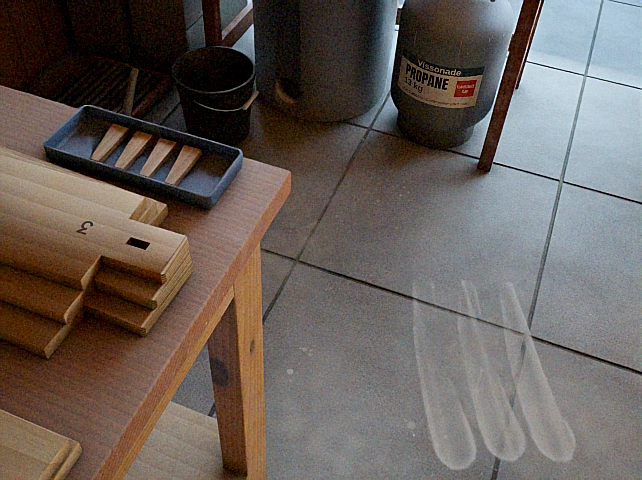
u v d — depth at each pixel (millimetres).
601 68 2488
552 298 1763
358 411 1524
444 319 1704
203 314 632
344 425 1500
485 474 1439
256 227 703
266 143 2127
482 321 1710
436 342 1657
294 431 1486
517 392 1574
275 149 2110
